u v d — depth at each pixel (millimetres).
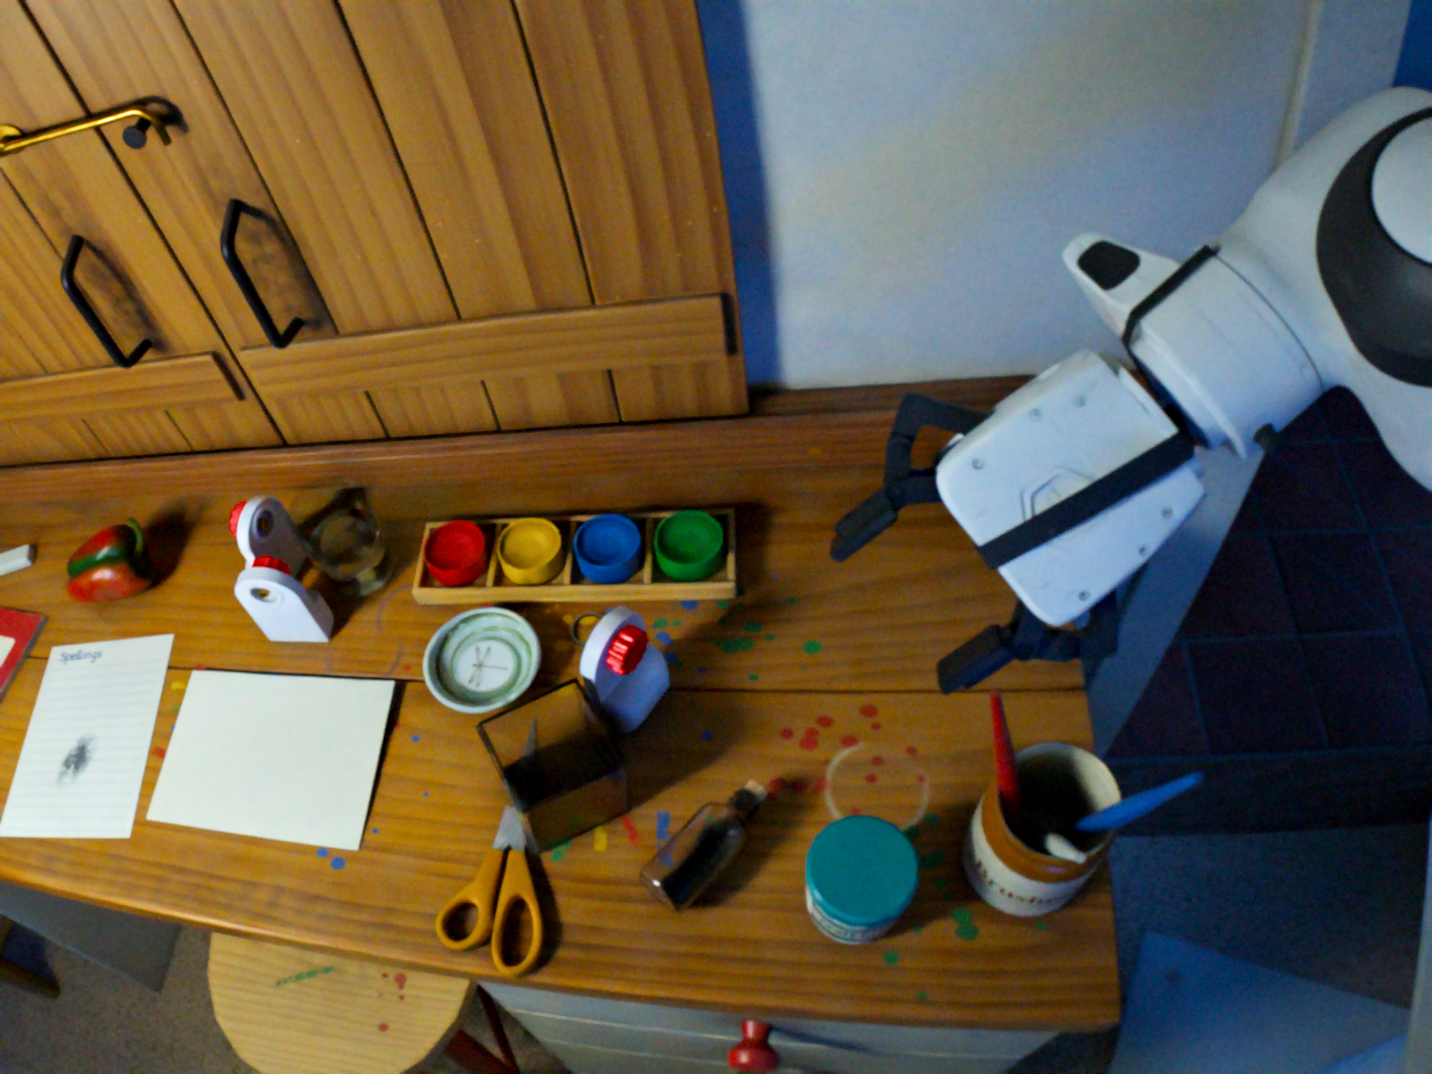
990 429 392
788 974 540
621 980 583
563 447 782
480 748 738
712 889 596
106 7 598
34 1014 1694
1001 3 449
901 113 523
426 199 653
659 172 582
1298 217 291
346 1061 890
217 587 965
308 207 688
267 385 841
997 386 637
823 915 517
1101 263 379
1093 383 360
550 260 663
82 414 952
